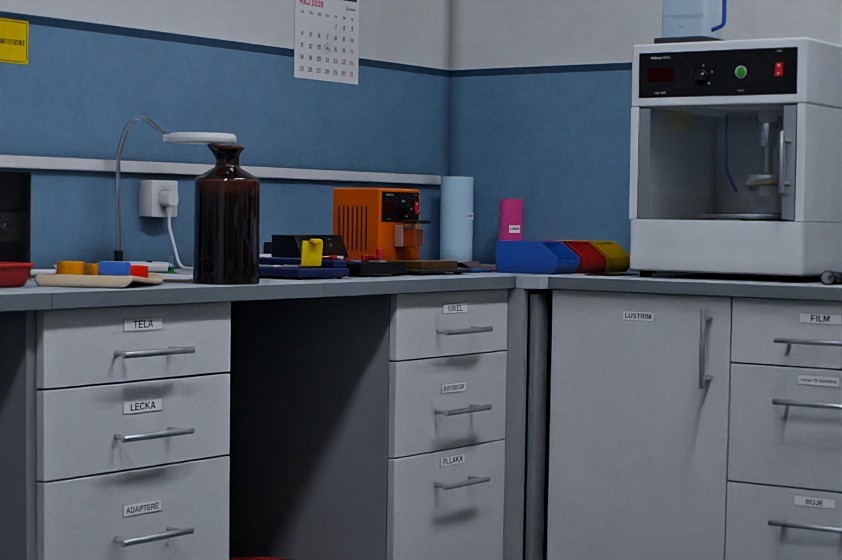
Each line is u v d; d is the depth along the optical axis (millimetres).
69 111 3648
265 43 4156
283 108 4219
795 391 3477
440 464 3624
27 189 3125
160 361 2931
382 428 3507
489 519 3788
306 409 3626
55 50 3608
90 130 3700
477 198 4747
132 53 3793
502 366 3808
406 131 4637
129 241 3808
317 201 4340
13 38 3511
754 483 3550
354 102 4448
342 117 4410
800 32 4170
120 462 2861
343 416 3567
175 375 2963
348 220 3840
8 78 3507
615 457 3730
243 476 3736
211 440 3043
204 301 2987
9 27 3501
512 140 4675
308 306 3616
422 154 4701
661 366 3659
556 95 4589
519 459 3811
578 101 4549
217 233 3077
